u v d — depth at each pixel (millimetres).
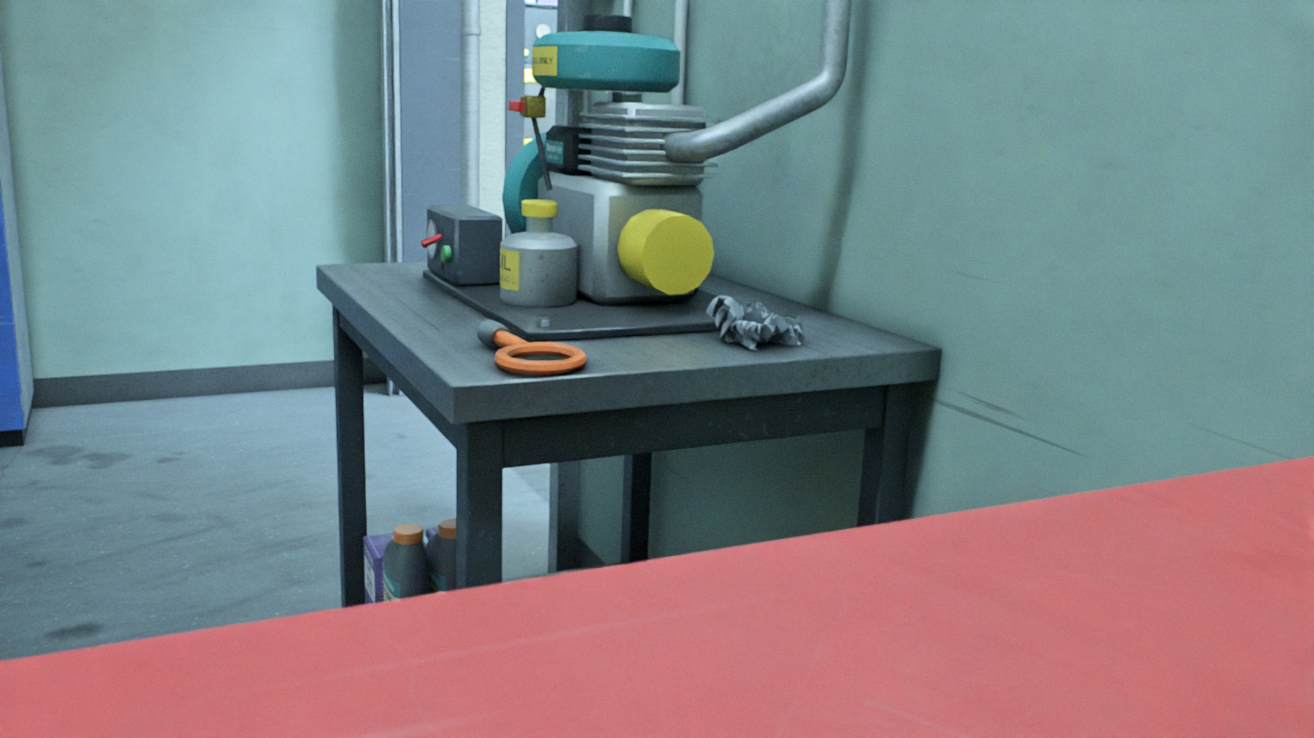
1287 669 196
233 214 3768
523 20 4037
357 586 1871
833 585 223
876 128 1426
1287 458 949
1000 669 192
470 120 3934
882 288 1438
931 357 1334
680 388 1194
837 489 1561
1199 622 213
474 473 1135
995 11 1223
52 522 2719
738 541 1829
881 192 1426
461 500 1153
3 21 3364
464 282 1556
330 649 190
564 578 221
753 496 1775
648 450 1222
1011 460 1248
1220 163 987
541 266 1416
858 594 219
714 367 1206
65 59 3456
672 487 2041
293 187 3831
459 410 1091
